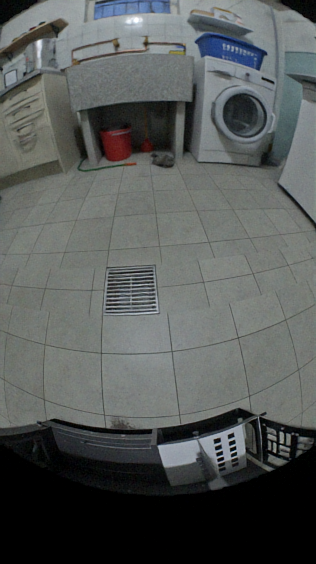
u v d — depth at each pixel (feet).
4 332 1.100
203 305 1.504
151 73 2.216
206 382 0.974
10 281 1.598
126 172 3.519
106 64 1.917
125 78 2.249
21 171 3.457
